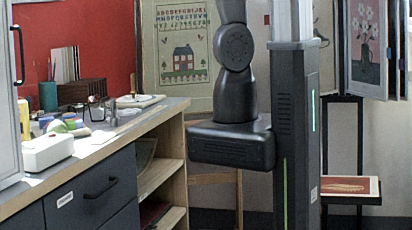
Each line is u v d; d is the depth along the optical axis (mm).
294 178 1388
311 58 1393
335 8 2544
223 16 1492
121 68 2723
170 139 2077
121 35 2720
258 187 2986
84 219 1302
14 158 1093
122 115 1761
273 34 1392
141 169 1951
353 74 2517
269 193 2968
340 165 2807
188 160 3110
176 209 2081
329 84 2576
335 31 2558
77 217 1270
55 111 1866
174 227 2129
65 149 1266
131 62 2838
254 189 2995
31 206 1086
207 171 3078
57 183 1170
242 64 1497
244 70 1508
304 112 1368
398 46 2239
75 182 1263
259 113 1631
